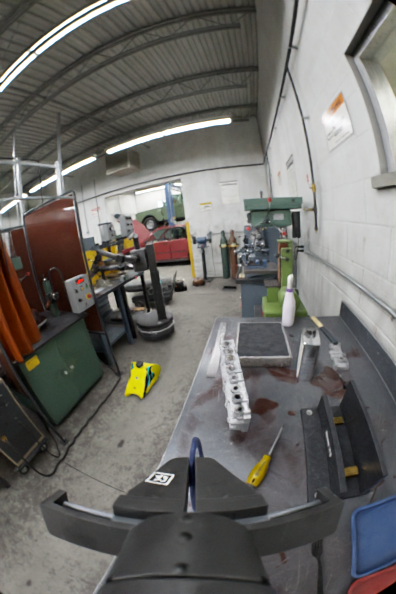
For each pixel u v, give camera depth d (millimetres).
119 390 1869
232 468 403
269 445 448
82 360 1780
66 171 3632
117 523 51
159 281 2601
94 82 1859
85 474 988
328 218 1130
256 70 1886
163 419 1506
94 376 1916
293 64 781
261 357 759
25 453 890
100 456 1152
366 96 360
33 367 1216
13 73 602
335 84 489
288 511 58
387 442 307
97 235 5919
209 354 909
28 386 1214
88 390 1850
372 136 439
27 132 2514
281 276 1278
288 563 124
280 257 1217
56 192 5772
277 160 2556
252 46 1363
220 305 3607
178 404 1655
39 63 987
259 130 3775
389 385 472
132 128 3826
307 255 1752
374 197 569
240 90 2578
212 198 4707
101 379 2040
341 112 570
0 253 932
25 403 1469
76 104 2279
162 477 102
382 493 182
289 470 360
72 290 1569
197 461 128
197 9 711
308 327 664
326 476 298
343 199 862
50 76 1344
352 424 377
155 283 2603
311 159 1110
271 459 405
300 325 1017
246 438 487
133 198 14109
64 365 1559
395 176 381
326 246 1235
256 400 618
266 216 1683
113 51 1299
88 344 1882
